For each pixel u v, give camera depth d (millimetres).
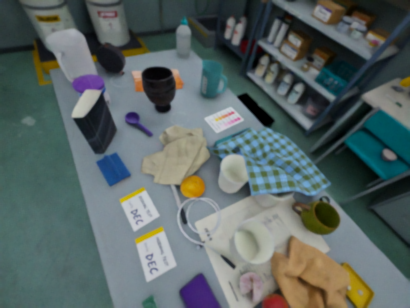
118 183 568
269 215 582
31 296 1037
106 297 1078
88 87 642
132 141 666
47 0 1684
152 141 679
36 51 2041
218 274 475
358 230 595
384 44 1264
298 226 575
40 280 1079
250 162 561
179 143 655
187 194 561
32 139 1578
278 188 532
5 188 1332
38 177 1407
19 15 1983
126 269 455
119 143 654
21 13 1980
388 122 1142
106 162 550
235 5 2780
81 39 730
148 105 778
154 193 571
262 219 571
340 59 1898
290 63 1923
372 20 1516
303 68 1862
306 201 628
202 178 622
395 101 1333
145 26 2702
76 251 1181
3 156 1461
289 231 562
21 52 2191
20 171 1414
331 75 1646
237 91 2346
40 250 1158
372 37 1468
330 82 1678
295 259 491
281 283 441
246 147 647
